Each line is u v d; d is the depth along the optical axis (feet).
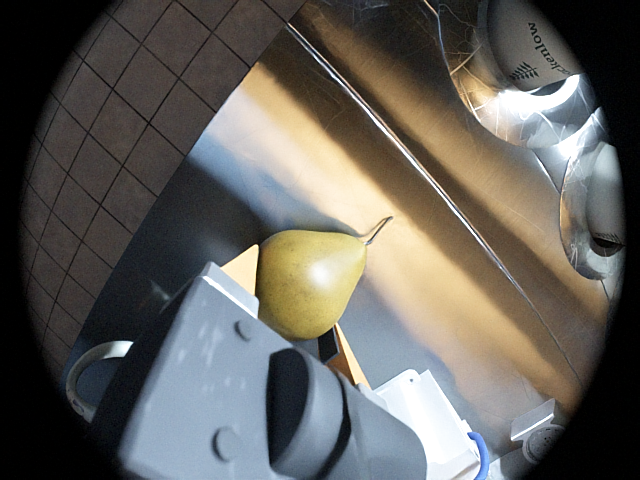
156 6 2.857
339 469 0.194
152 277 0.638
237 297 0.304
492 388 0.792
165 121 3.245
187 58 3.062
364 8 0.507
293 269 0.457
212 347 0.205
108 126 3.207
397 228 0.635
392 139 0.581
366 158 0.589
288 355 0.244
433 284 0.679
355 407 0.218
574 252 0.673
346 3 0.503
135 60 3.018
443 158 0.596
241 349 0.230
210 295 0.242
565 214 0.642
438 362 0.747
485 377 0.777
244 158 0.576
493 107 0.564
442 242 0.650
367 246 0.643
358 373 0.476
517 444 0.895
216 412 0.169
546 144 0.592
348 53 0.530
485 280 0.684
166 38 2.979
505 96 0.556
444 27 0.518
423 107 0.565
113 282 0.637
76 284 3.763
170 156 3.363
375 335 0.711
